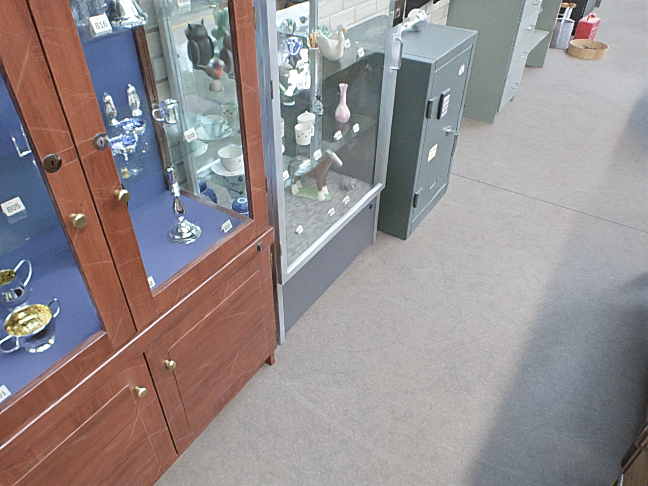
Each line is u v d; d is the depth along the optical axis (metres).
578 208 2.763
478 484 1.538
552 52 4.985
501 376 1.860
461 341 1.991
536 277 2.303
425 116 2.101
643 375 1.874
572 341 2.000
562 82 4.319
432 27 2.354
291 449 1.619
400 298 2.179
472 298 2.186
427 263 2.370
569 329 2.051
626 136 3.494
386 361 1.907
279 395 1.780
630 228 2.621
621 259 2.416
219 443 1.632
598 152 3.296
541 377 1.859
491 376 1.859
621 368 1.898
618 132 3.543
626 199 2.844
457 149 3.299
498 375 1.863
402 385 1.821
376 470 1.568
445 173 2.709
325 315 2.092
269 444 1.632
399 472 1.564
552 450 1.630
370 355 1.928
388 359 1.914
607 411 1.749
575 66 4.659
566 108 3.870
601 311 2.136
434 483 1.538
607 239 2.542
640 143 3.411
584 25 5.084
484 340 1.997
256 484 1.527
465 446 1.637
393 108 2.146
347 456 1.603
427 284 2.253
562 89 4.188
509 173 3.058
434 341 1.989
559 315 2.113
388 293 2.203
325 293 2.197
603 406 1.765
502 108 3.851
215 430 1.668
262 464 1.578
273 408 1.738
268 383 1.819
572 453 1.623
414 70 2.003
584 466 1.589
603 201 2.824
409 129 2.157
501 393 1.801
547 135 3.487
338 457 1.600
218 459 1.589
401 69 2.032
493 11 3.236
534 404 1.767
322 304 2.143
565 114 3.779
